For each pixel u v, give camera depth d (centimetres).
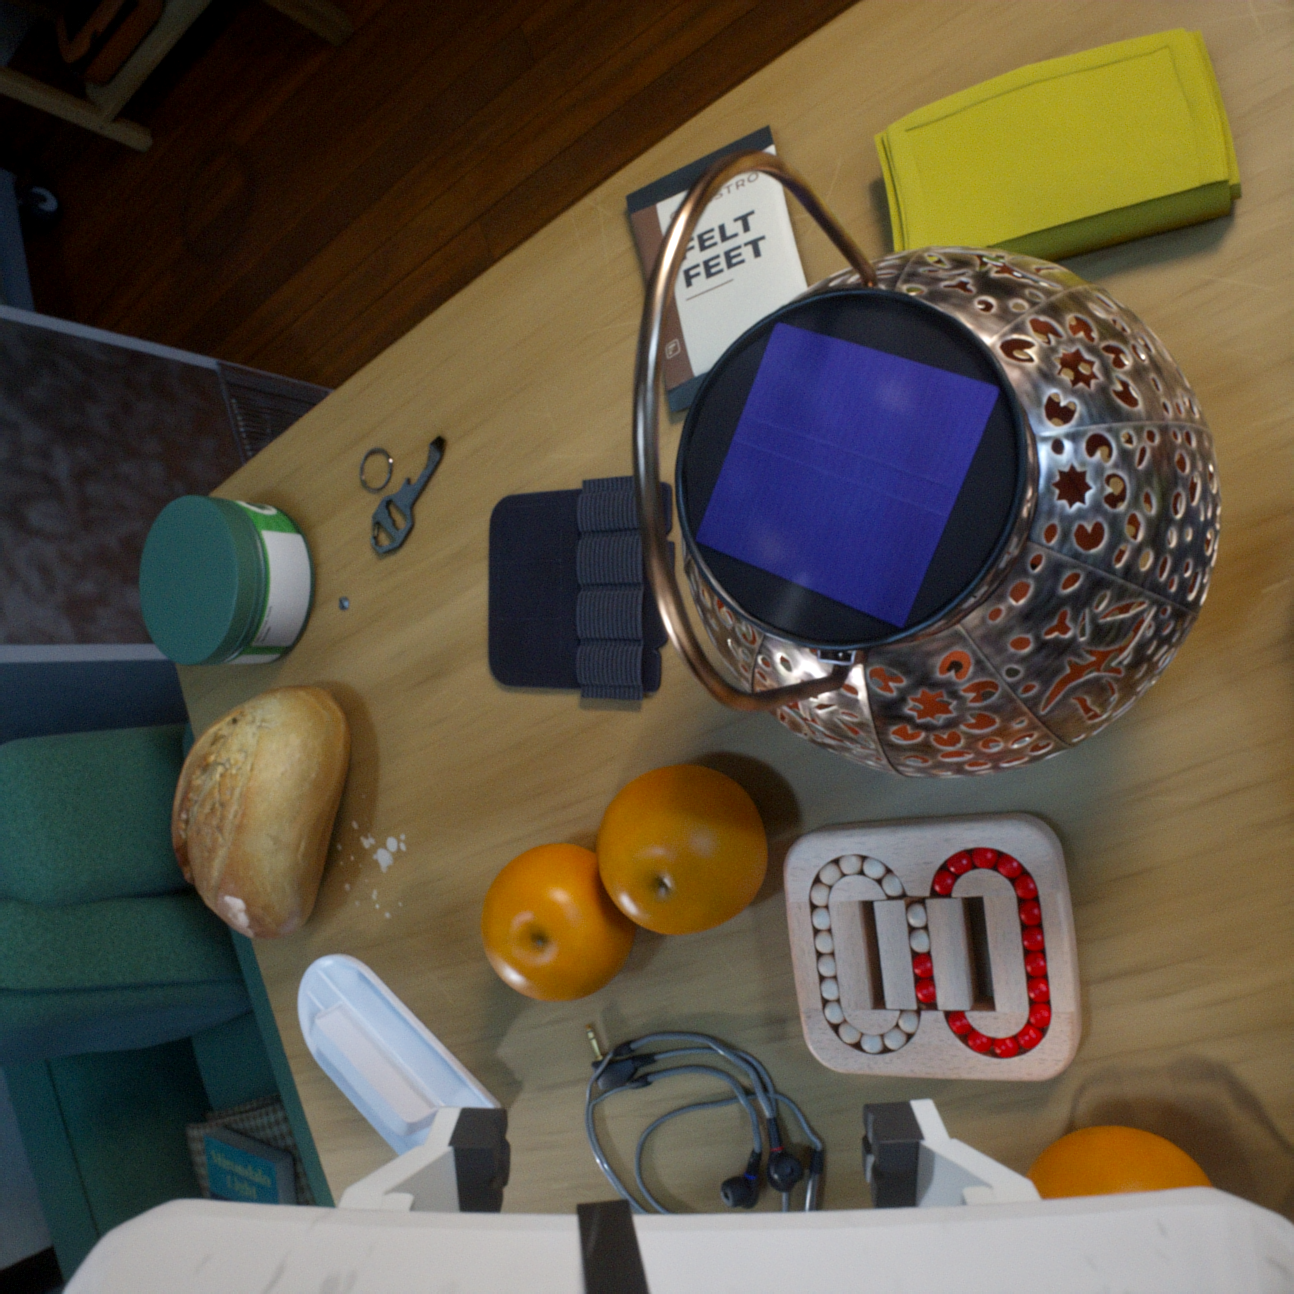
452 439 50.3
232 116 173.8
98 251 197.6
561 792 47.2
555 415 46.9
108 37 165.4
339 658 54.9
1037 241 34.0
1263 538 32.0
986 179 34.4
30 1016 73.1
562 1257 14.5
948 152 35.1
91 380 116.4
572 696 46.8
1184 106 30.8
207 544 52.1
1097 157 32.3
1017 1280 13.5
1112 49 31.8
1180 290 33.0
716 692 16.7
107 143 196.4
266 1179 96.8
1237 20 31.5
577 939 40.2
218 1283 13.8
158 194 186.0
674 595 14.9
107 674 107.2
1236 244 32.0
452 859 50.9
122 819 80.5
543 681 47.3
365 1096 51.2
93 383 116.5
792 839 41.3
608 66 131.0
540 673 47.3
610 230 45.1
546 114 136.6
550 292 47.0
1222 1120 32.7
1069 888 35.6
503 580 48.4
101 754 81.2
